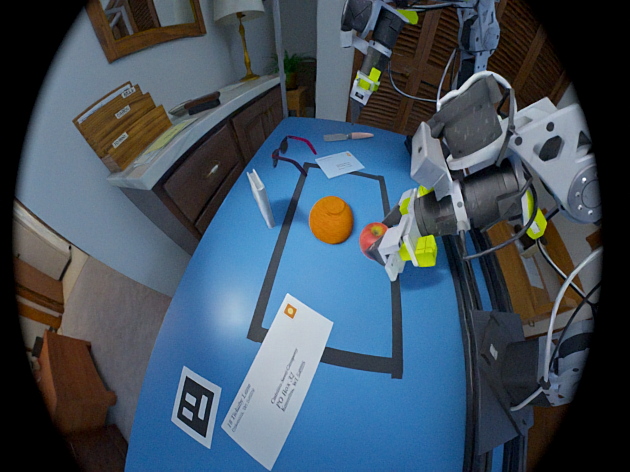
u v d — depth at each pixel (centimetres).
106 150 20.8
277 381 19.4
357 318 24.1
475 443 9.1
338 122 66.5
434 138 11.4
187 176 37.2
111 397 43.5
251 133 65.6
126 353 66.4
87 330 64.5
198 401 16.9
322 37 66.9
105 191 29.7
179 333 22.1
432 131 11.3
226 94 55.1
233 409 16.9
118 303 84.9
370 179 42.8
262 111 69.5
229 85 73.2
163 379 17.6
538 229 5.6
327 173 43.7
